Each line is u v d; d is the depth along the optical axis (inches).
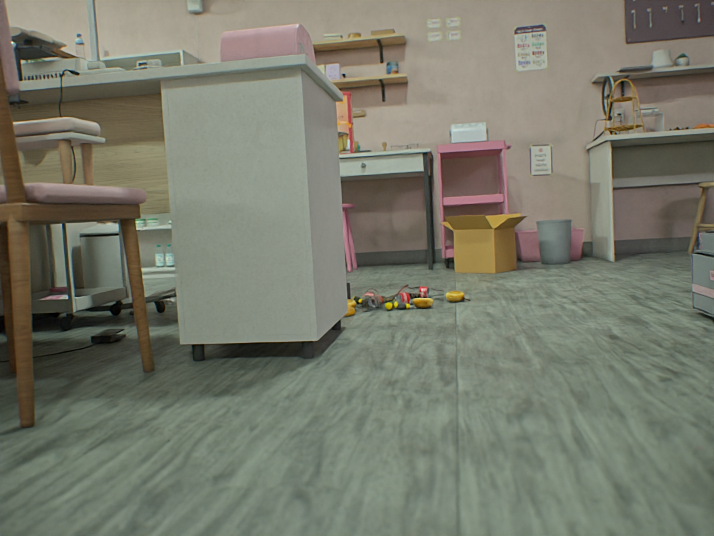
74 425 48.14
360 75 184.78
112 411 51.30
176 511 32.57
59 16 197.08
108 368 67.49
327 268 72.42
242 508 32.49
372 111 185.03
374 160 162.89
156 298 98.92
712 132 150.23
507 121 179.65
